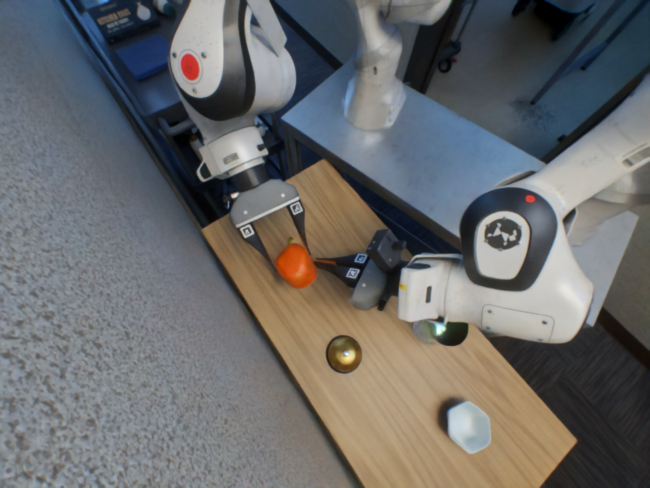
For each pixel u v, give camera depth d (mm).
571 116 2141
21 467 78
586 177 318
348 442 569
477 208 293
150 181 598
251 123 425
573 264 274
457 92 2196
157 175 774
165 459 131
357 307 415
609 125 294
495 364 633
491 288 301
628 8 2699
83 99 485
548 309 275
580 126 1314
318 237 735
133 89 907
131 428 123
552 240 264
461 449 571
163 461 129
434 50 1588
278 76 351
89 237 197
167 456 133
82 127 364
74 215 197
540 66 2343
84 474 93
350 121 844
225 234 729
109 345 144
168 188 820
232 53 274
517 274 273
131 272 224
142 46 967
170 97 899
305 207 767
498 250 278
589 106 2188
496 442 577
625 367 1477
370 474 550
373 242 365
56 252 152
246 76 290
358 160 800
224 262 701
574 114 2150
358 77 727
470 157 818
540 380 1440
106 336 147
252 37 311
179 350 216
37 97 281
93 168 300
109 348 143
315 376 612
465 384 616
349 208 770
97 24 919
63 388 105
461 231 312
